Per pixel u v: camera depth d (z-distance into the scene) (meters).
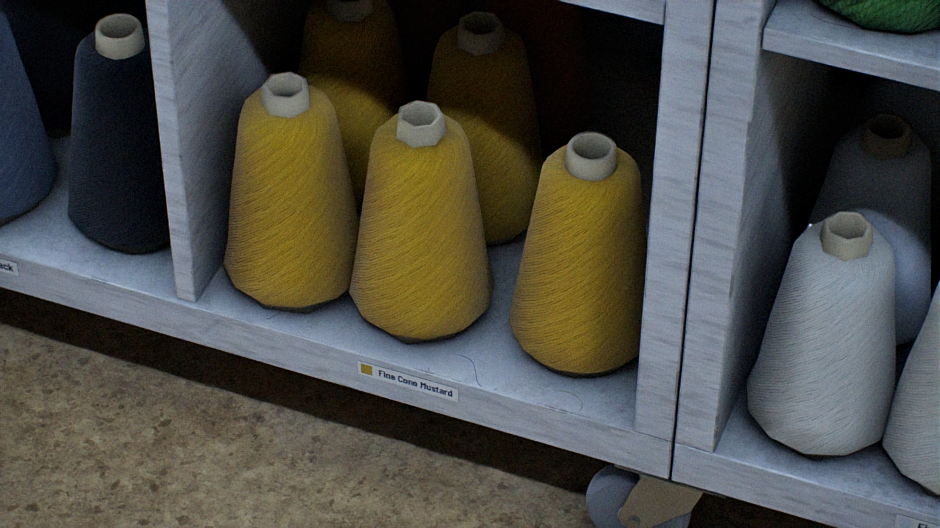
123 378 1.855
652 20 1.400
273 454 1.799
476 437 1.813
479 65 1.660
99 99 1.666
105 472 1.785
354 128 1.726
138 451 1.800
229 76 1.667
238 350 1.728
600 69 1.913
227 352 1.876
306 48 1.710
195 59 1.603
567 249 1.589
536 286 1.624
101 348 1.878
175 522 1.750
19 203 1.753
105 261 1.749
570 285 1.605
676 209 1.485
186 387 1.848
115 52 1.656
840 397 1.563
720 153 1.443
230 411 1.831
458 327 1.669
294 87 1.631
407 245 1.624
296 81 1.626
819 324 1.533
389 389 1.694
